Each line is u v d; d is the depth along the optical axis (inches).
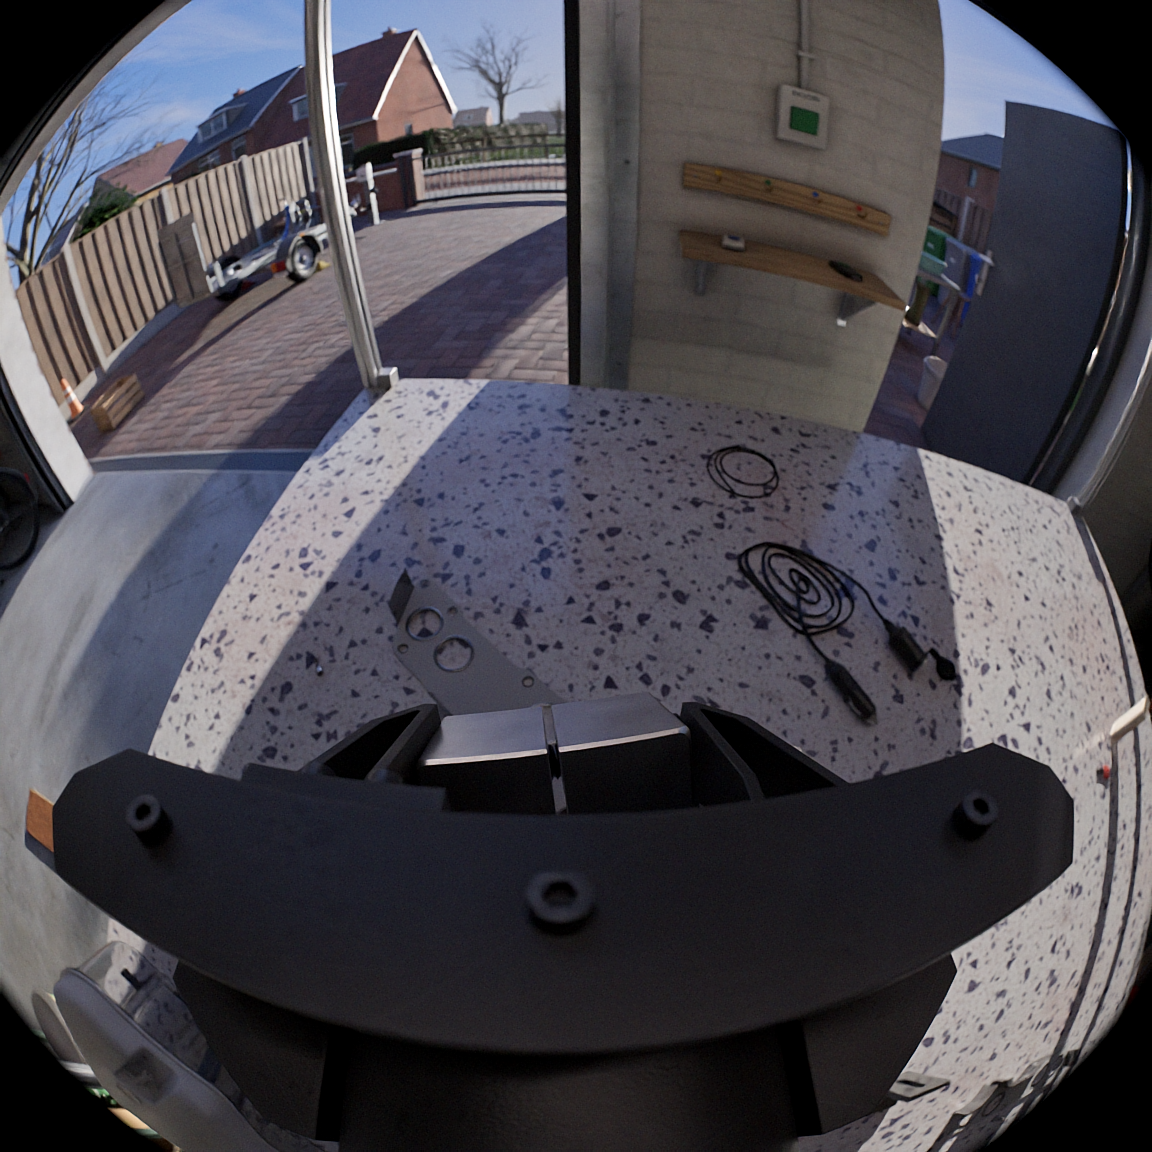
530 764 3.25
